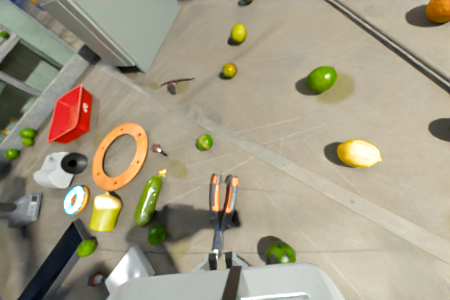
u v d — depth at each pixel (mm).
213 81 575
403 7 424
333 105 404
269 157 417
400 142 334
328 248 319
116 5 581
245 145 451
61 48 1902
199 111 552
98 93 829
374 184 326
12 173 869
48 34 1784
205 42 662
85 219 572
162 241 422
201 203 441
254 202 394
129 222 503
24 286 568
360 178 337
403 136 335
